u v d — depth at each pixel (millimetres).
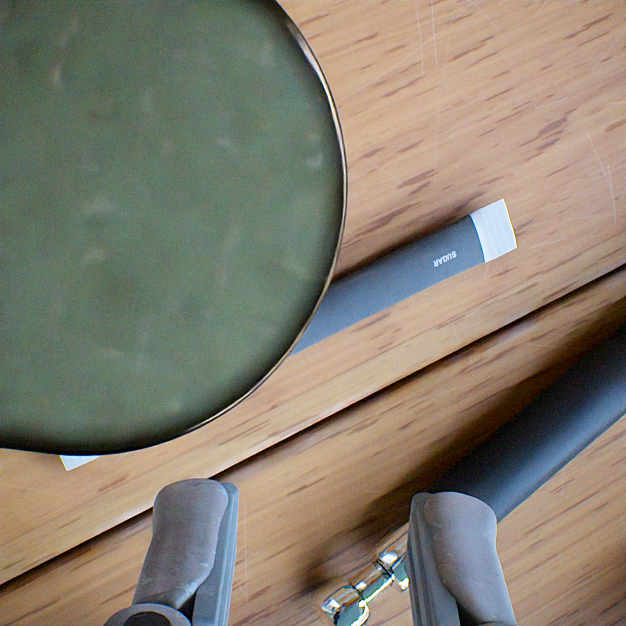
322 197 125
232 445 290
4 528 273
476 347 313
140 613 190
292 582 301
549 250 315
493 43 302
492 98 304
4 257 114
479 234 301
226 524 211
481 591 200
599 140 317
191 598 197
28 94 113
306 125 123
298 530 300
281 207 123
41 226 115
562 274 318
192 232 120
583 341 323
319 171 124
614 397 310
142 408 120
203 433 287
